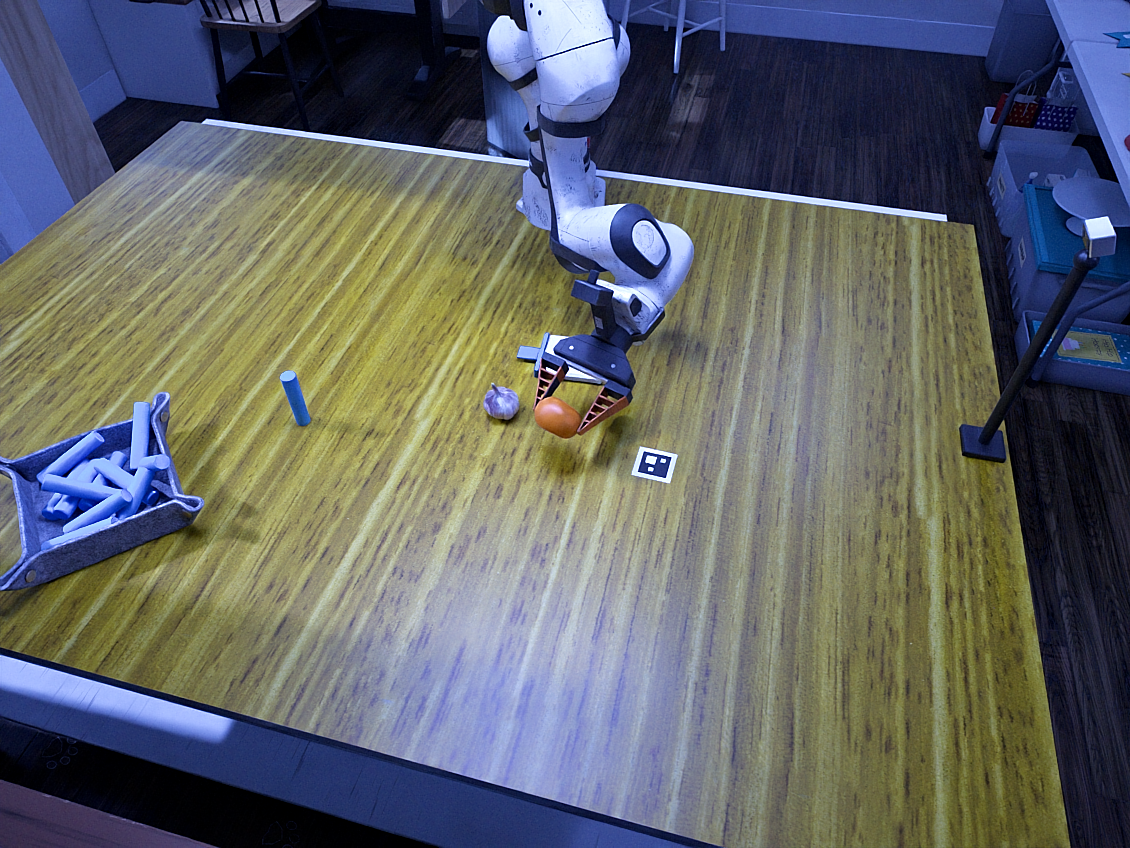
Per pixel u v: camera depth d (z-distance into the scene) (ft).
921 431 4.084
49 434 4.094
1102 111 6.802
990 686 3.149
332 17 12.543
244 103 12.301
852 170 10.850
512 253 5.168
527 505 3.770
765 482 3.859
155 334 4.630
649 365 4.432
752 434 4.074
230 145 6.162
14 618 3.372
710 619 3.355
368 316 4.735
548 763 2.952
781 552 3.583
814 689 3.143
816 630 3.318
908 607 3.390
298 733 3.076
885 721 3.055
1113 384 7.804
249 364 4.451
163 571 3.528
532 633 3.314
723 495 3.806
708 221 5.413
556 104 3.540
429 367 4.428
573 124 3.609
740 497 3.797
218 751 4.768
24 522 3.503
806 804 2.850
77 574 3.519
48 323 4.702
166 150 6.112
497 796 4.586
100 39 11.812
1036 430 7.556
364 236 5.307
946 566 3.529
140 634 3.318
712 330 4.635
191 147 6.143
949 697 3.119
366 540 3.637
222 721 4.893
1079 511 6.903
